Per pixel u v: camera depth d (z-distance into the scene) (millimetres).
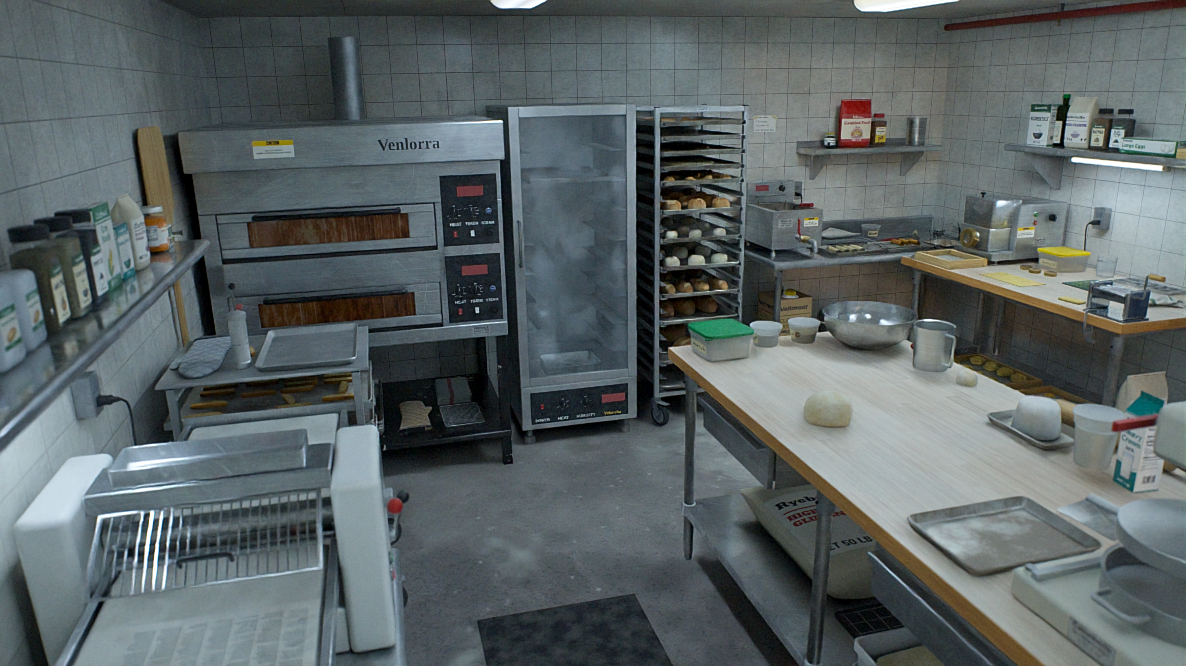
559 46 4670
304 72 4371
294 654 1515
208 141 3293
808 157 5248
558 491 3930
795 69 5064
